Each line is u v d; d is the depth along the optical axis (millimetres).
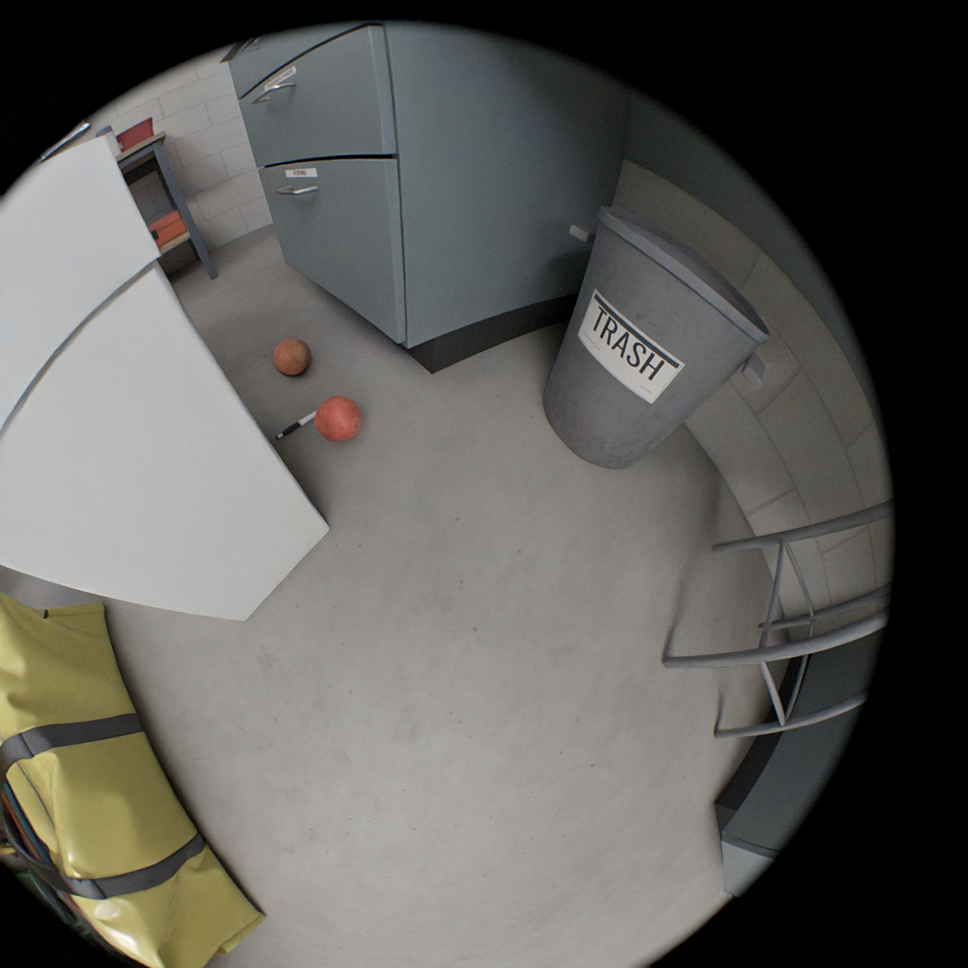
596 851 277
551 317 634
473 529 502
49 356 74
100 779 219
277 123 179
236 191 843
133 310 103
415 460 548
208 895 214
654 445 420
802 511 253
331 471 552
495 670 429
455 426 567
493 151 189
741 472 428
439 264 370
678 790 286
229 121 381
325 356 655
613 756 353
